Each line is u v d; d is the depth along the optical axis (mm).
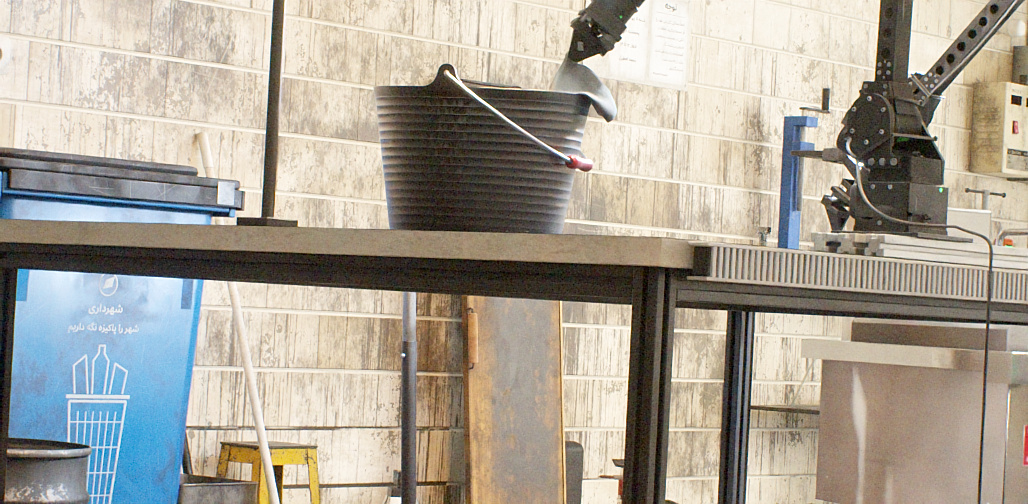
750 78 7773
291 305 6362
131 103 5962
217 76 6160
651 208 7428
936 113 8561
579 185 7183
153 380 5242
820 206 8068
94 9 5873
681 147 7527
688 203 7559
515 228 3806
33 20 5744
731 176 7714
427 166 3797
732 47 7701
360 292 6543
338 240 3369
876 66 3551
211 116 6149
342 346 6499
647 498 3027
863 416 6070
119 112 5936
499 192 3788
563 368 7151
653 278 3035
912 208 3464
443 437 6790
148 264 3642
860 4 8207
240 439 6246
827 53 8076
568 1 7127
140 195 5147
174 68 6058
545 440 6855
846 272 3250
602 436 7287
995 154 8657
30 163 4939
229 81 6189
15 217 4953
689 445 7592
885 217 3440
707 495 7665
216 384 6183
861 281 3278
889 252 3396
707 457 7660
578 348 7198
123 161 5180
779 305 3213
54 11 5788
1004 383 5507
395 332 6643
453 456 6821
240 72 6215
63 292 5052
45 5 5768
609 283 3090
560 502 6883
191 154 6104
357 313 6537
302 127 6375
